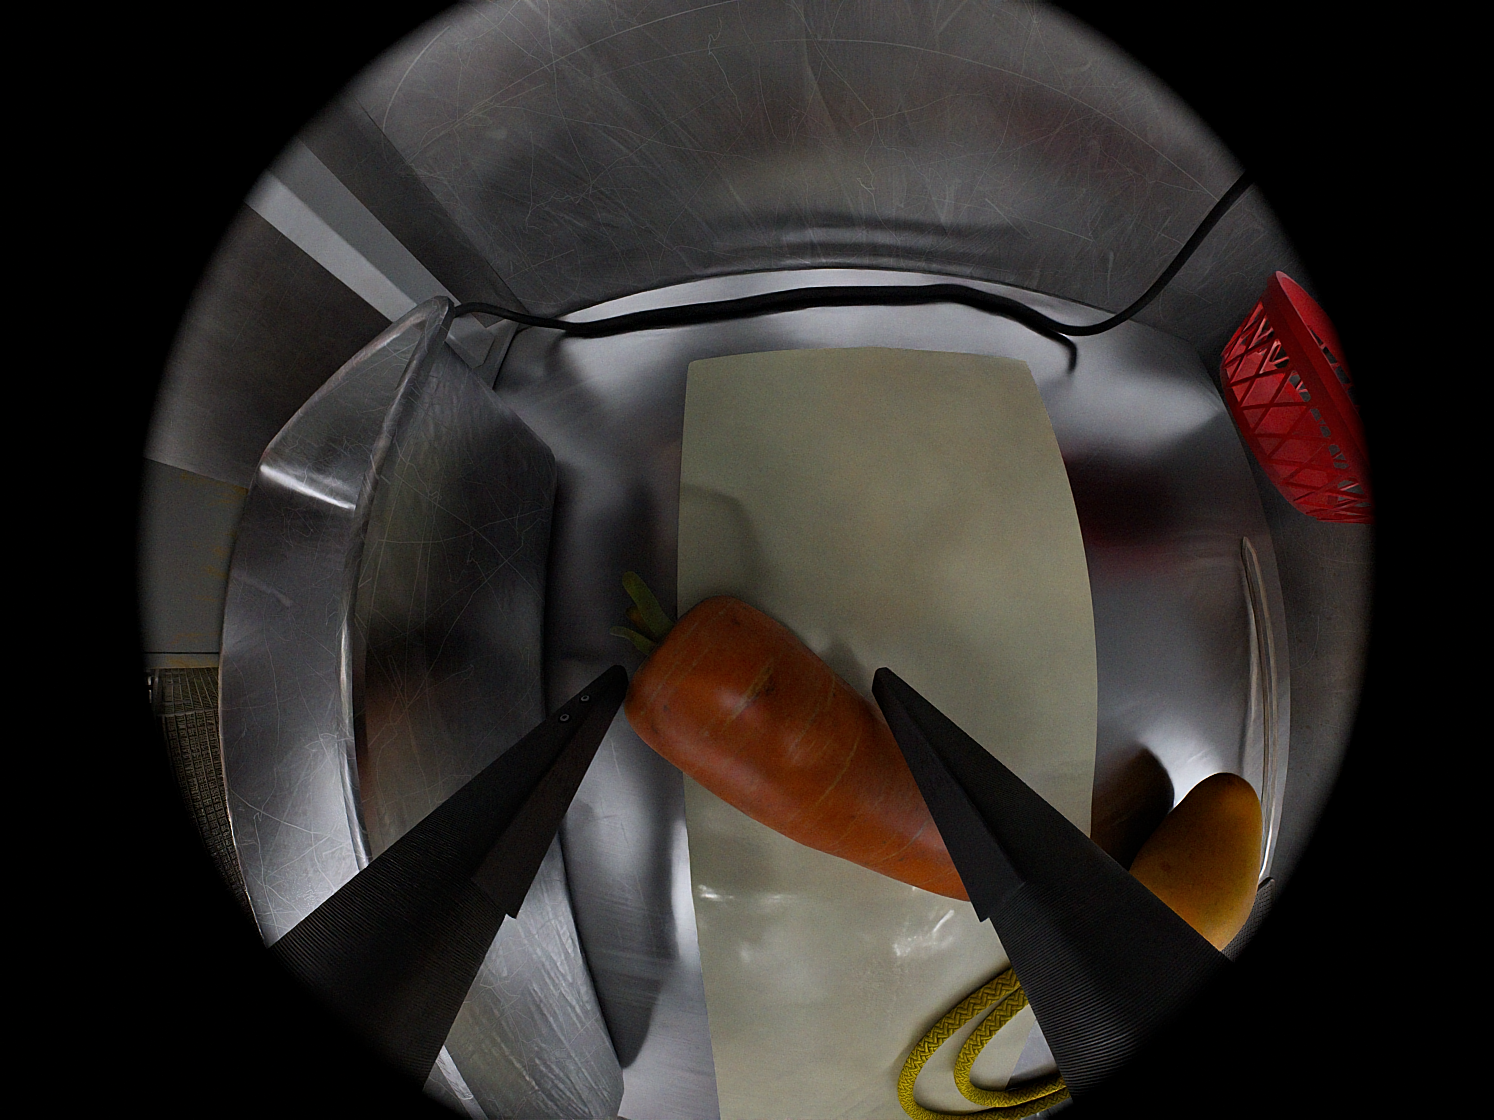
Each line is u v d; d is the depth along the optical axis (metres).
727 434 0.149
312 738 0.111
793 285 0.169
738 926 0.102
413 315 0.065
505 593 0.108
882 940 0.093
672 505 0.146
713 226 0.155
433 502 0.074
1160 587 0.109
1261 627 0.081
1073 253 0.128
